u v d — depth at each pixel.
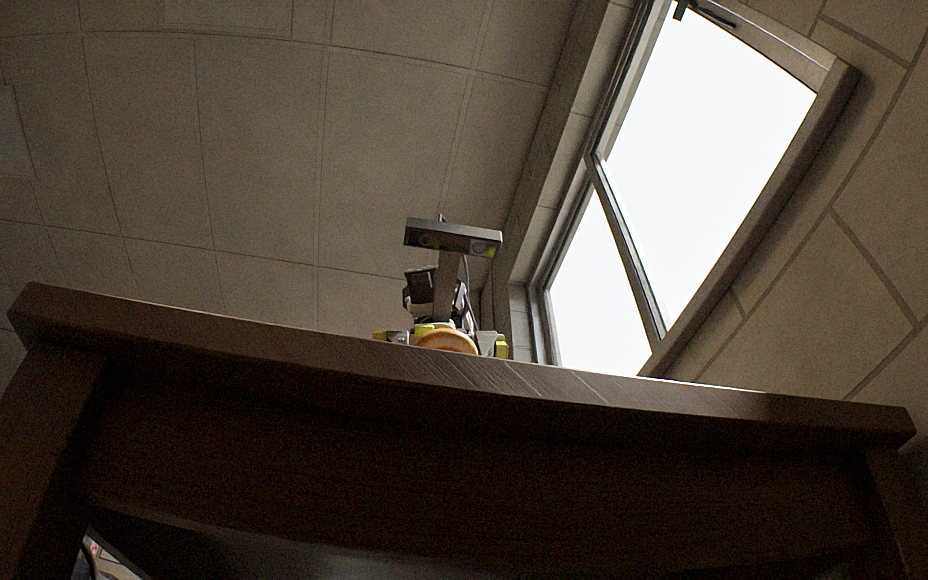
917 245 0.370
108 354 0.254
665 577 0.583
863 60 0.435
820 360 0.493
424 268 0.670
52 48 1.685
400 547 0.239
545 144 1.897
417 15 1.740
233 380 0.266
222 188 2.306
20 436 0.202
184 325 0.257
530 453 0.295
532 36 1.792
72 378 0.235
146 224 2.454
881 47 0.403
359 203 2.382
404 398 0.272
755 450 0.323
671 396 0.297
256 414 0.274
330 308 2.908
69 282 2.772
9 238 2.486
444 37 1.804
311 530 0.235
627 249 1.277
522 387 0.279
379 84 1.949
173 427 0.254
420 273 0.652
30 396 0.219
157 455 0.240
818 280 0.513
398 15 1.739
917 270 0.368
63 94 1.863
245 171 2.241
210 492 0.235
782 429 0.303
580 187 1.800
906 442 0.353
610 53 1.461
